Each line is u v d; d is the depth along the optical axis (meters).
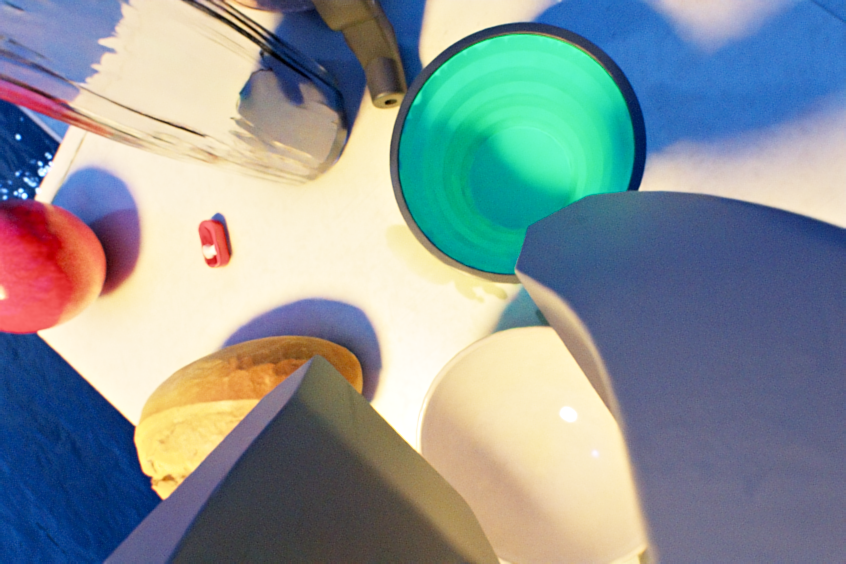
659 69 0.237
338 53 0.274
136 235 0.323
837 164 0.224
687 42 0.232
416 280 0.280
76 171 0.328
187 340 0.324
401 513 0.075
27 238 0.265
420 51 0.263
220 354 0.255
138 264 0.325
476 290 0.272
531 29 0.175
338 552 0.060
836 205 0.226
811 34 0.220
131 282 0.328
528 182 0.255
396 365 0.290
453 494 0.108
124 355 0.338
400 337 0.287
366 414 0.092
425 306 0.281
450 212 0.231
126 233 0.324
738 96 0.230
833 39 0.219
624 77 0.170
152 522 0.056
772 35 0.224
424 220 0.208
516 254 0.217
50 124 0.474
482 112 0.232
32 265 0.264
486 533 0.235
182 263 0.317
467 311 0.275
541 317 0.264
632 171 0.173
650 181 0.244
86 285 0.291
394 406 0.294
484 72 0.201
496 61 0.196
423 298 0.280
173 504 0.057
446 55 0.183
